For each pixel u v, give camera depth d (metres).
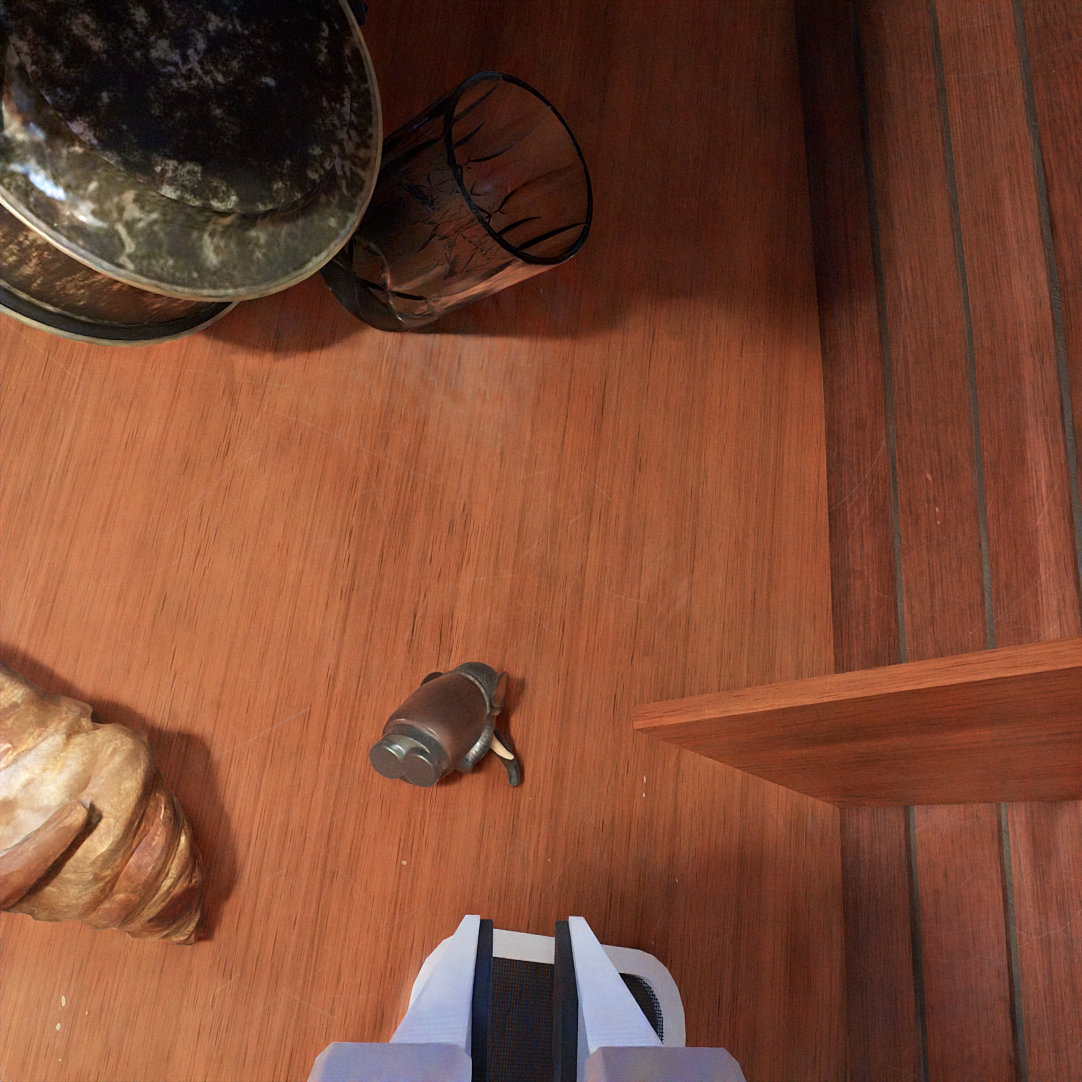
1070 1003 0.664
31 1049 0.422
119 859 0.409
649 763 0.656
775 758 0.674
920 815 0.737
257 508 0.523
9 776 0.389
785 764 0.683
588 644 0.642
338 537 0.548
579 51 0.732
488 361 0.632
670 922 0.644
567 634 0.633
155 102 0.427
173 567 0.492
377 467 0.571
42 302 0.468
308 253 0.483
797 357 0.828
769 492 0.777
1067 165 0.777
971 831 0.717
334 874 0.514
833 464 0.831
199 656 0.492
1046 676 0.510
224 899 0.480
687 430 0.732
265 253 0.469
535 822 0.594
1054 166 0.782
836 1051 0.716
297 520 0.535
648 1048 0.128
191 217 0.438
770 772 0.703
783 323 0.825
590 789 0.623
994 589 0.744
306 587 0.532
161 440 0.499
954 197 0.825
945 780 0.676
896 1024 0.716
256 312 0.542
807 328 0.844
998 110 0.812
